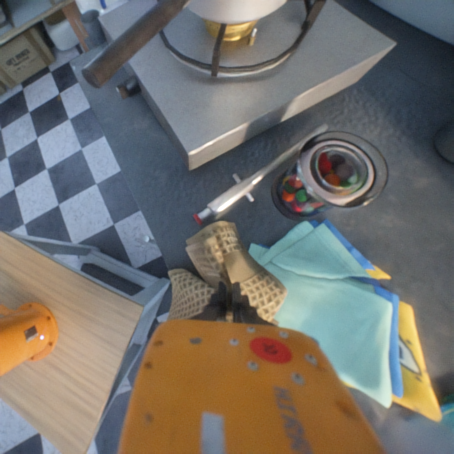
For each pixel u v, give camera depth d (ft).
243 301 0.622
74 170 4.498
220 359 0.363
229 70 0.894
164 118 0.966
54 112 5.019
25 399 1.509
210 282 0.851
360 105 1.040
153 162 1.176
